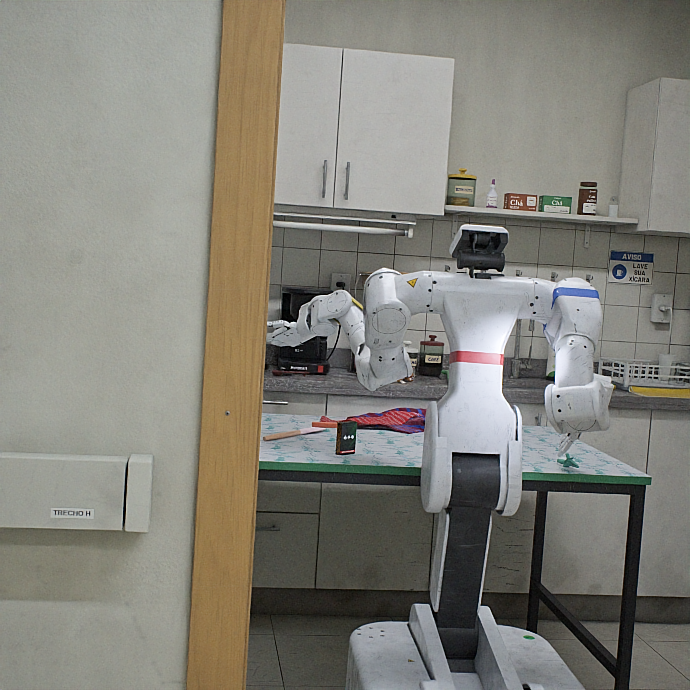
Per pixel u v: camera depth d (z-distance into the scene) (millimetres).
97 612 1332
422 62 3939
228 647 1346
